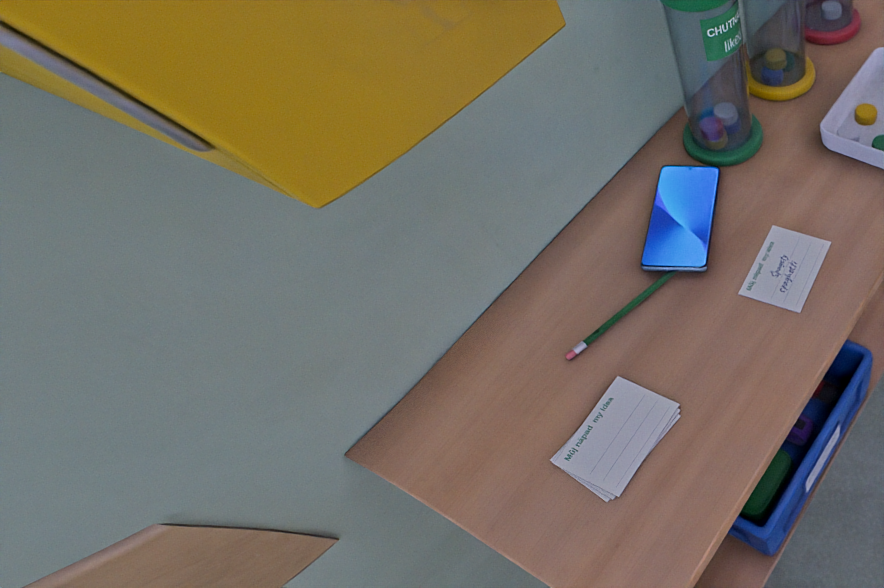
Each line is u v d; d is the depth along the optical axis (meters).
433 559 0.741
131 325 0.436
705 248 0.660
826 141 0.737
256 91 0.327
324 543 0.592
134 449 0.469
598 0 0.597
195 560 0.525
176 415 0.470
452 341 0.620
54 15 0.298
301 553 0.580
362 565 0.650
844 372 1.197
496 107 0.548
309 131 0.343
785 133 0.764
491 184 0.579
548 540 0.528
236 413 0.489
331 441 0.552
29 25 0.297
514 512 0.539
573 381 0.600
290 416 0.515
